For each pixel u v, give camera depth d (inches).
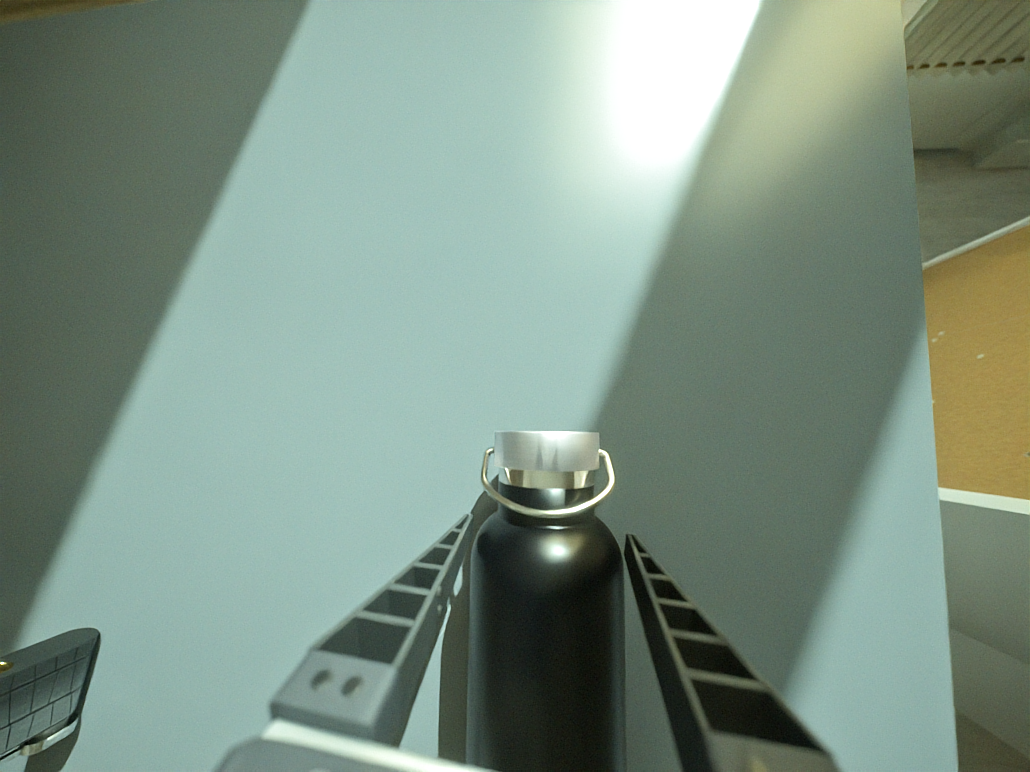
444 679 7.46
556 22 8.58
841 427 6.93
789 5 7.87
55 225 10.06
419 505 7.89
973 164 38.64
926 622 6.44
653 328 7.58
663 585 4.49
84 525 8.98
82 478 9.13
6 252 10.21
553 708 4.50
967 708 27.69
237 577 8.30
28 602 8.99
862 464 6.82
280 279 8.91
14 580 9.11
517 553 4.96
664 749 6.80
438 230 8.47
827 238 7.29
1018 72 30.67
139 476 8.91
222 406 8.78
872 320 7.04
